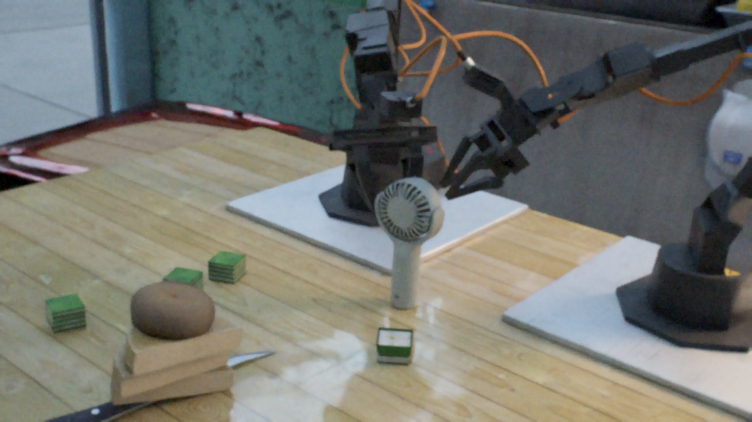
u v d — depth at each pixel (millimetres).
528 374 1076
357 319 1191
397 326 1177
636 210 2624
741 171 1151
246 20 3666
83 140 2717
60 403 986
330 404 1002
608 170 2666
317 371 1066
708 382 1050
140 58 4163
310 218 1492
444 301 1249
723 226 1116
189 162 1783
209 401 999
